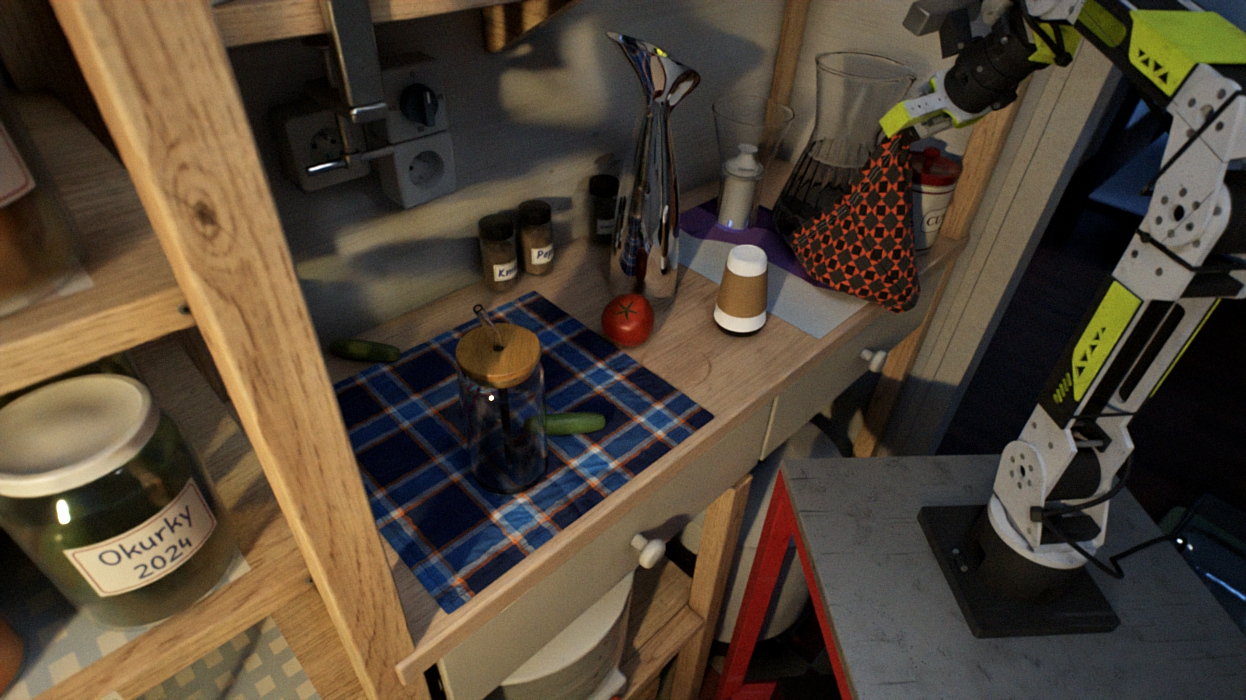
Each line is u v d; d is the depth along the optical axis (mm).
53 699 386
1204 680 614
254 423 325
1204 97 436
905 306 889
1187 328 515
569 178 942
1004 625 631
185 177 251
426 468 655
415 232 804
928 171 951
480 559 581
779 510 817
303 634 656
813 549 703
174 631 420
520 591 582
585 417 688
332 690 617
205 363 677
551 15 654
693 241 1018
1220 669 623
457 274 882
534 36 790
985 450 1899
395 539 592
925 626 642
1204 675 618
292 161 633
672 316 869
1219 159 428
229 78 246
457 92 754
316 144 652
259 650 642
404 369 765
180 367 605
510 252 863
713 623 1125
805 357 818
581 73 867
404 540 592
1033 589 636
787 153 1264
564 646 799
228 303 286
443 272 864
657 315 870
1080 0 538
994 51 643
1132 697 599
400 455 667
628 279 862
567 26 817
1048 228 2957
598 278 930
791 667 1393
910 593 669
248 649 642
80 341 293
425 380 752
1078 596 658
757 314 819
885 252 848
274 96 623
